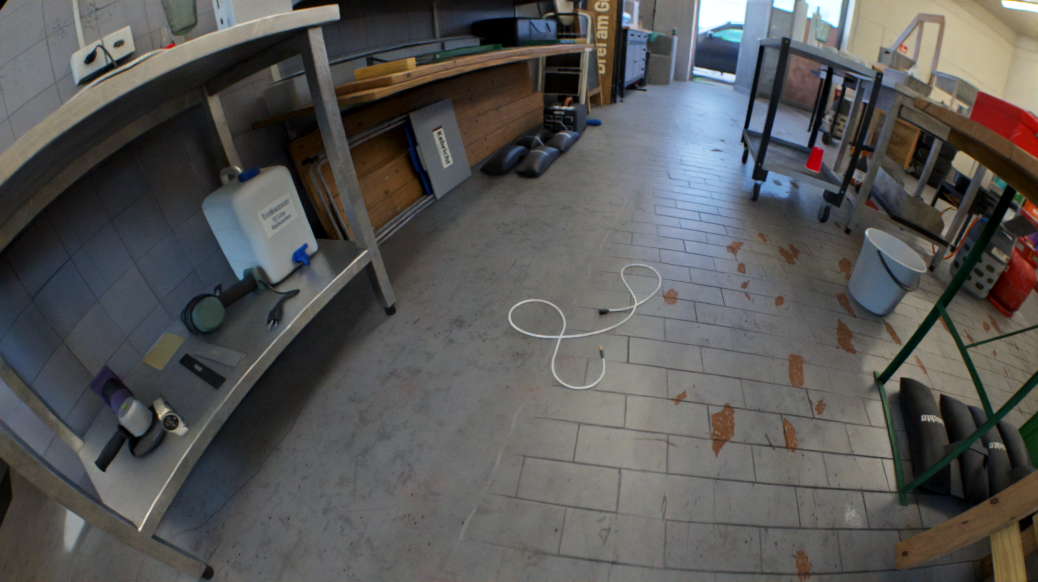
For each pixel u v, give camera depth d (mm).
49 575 458
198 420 572
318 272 852
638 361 966
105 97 171
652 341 1010
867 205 1365
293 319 739
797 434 821
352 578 637
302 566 642
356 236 874
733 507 720
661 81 4502
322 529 694
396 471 782
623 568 658
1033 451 627
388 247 1357
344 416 871
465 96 1735
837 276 1260
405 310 1108
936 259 1336
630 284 1167
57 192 298
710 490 746
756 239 1392
